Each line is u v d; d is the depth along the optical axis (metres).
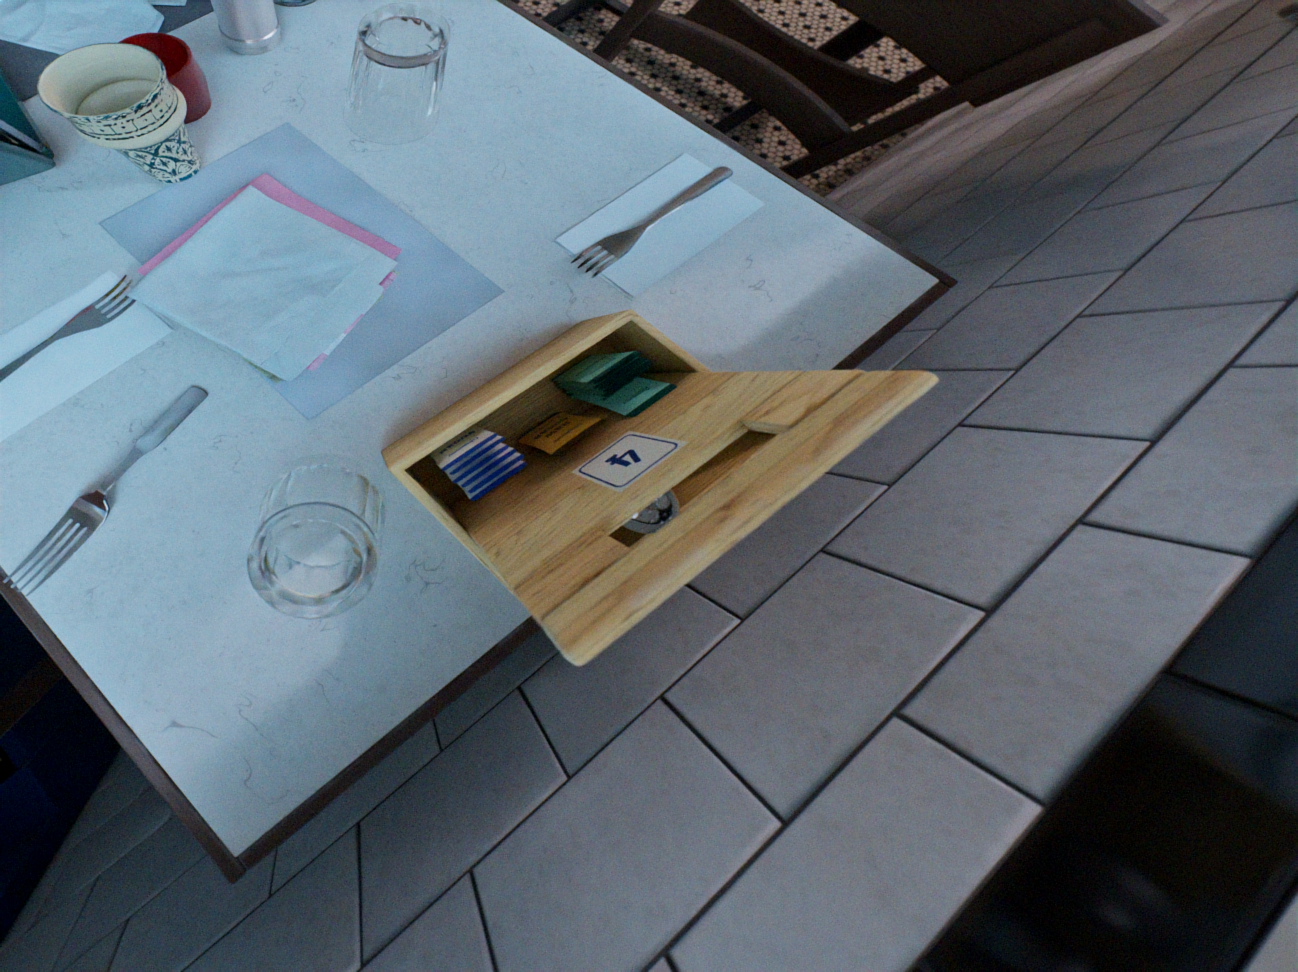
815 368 0.334
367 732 0.270
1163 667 0.169
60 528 0.300
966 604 0.220
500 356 0.336
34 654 0.639
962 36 0.439
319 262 0.337
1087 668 0.179
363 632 0.285
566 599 0.161
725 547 0.146
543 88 0.407
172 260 0.329
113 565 0.296
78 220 0.367
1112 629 0.184
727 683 0.250
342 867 0.285
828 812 0.185
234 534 0.301
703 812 0.207
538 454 0.292
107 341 0.336
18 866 0.458
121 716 0.274
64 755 0.564
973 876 0.153
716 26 0.804
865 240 0.364
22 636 0.648
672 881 0.193
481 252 0.360
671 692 0.263
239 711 0.273
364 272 0.342
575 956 0.190
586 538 0.184
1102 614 0.189
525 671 0.338
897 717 0.199
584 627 0.143
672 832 0.207
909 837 0.167
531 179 0.380
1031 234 0.455
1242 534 0.186
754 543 0.320
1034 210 0.490
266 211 0.350
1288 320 0.248
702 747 0.230
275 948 0.265
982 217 0.542
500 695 0.332
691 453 0.198
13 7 0.428
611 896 0.200
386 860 0.273
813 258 0.360
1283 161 0.349
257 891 0.305
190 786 0.263
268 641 0.284
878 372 0.177
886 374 0.173
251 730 0.270
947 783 0.173
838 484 0.323
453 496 0.302
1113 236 0.384
